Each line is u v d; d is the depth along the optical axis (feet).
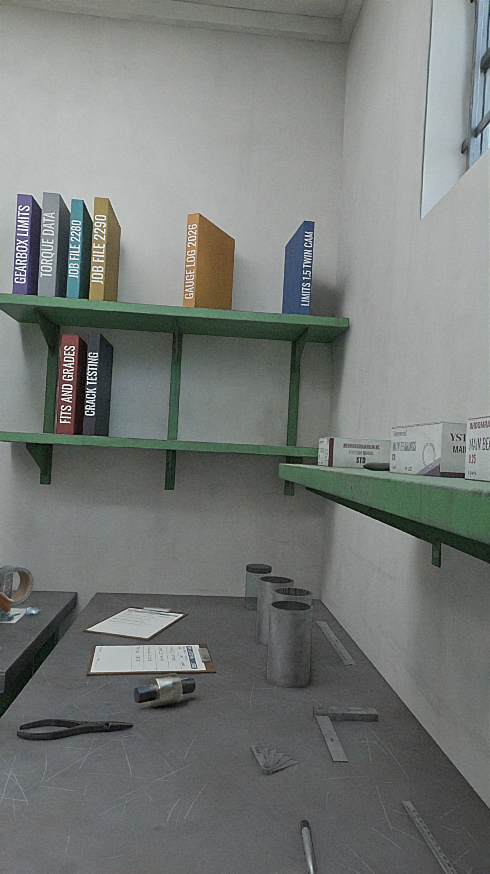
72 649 4.044
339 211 5.941
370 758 2.780
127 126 5.812
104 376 5.243
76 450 5.688
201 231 5.161
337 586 5.175
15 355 5.670
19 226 4.948
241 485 5.798
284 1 5.723
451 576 2.893
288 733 2.978
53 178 5.744
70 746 2.752
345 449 2.898
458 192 3.069
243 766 2.647
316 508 5.847
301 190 5.924
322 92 5.967
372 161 4.794
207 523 5.763
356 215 5.222
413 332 3.604
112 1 5.735
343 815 2.333
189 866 2.010
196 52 5.882
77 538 5.666
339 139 5.967
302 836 2.164
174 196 5.827
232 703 3.295
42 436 4.898
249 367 5.836
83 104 5.786
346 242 5.550
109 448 5.712
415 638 3.319
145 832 2.171
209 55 5.891
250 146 5.898
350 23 5.729
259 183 5.894
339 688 3.591
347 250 5.489
